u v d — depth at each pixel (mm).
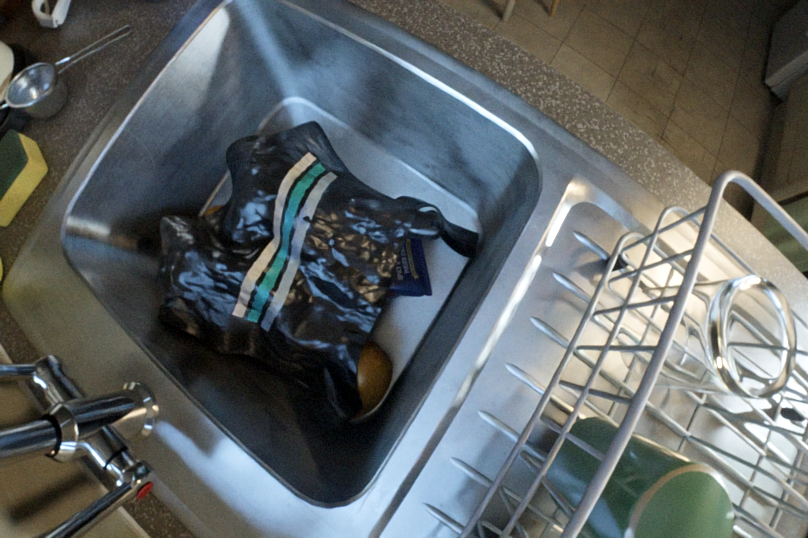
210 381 287
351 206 335
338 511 234
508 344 259
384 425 334
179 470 238
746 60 1354
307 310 339
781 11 1431
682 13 1394
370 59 314
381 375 360
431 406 246
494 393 253
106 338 255
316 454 303
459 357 251
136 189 340
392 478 238
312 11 305
